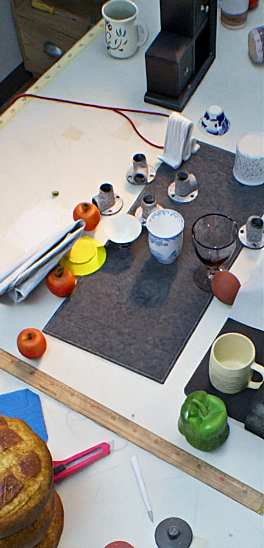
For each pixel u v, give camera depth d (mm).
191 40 1630
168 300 1442
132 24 1705
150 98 1692
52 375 1366
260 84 1740
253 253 1504
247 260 1495
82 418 1325
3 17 2693
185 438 1309
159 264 1483
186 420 1225
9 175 1598
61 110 1693
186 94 1693
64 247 1385
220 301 1448
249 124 1677
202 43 1738
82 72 1754
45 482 1006
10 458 985
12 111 1689
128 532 1227
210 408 1241
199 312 1429
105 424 1313
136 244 1506
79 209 1480
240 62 1775
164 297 1445
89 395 1347
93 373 1369
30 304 1440
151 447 1293
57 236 1375
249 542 1221
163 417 1328
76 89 1726
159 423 1322
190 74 1707
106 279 1464
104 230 1464
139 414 1330
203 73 1738
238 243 1510
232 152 1636
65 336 1401
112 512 1243
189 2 1560
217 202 1561
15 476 975
